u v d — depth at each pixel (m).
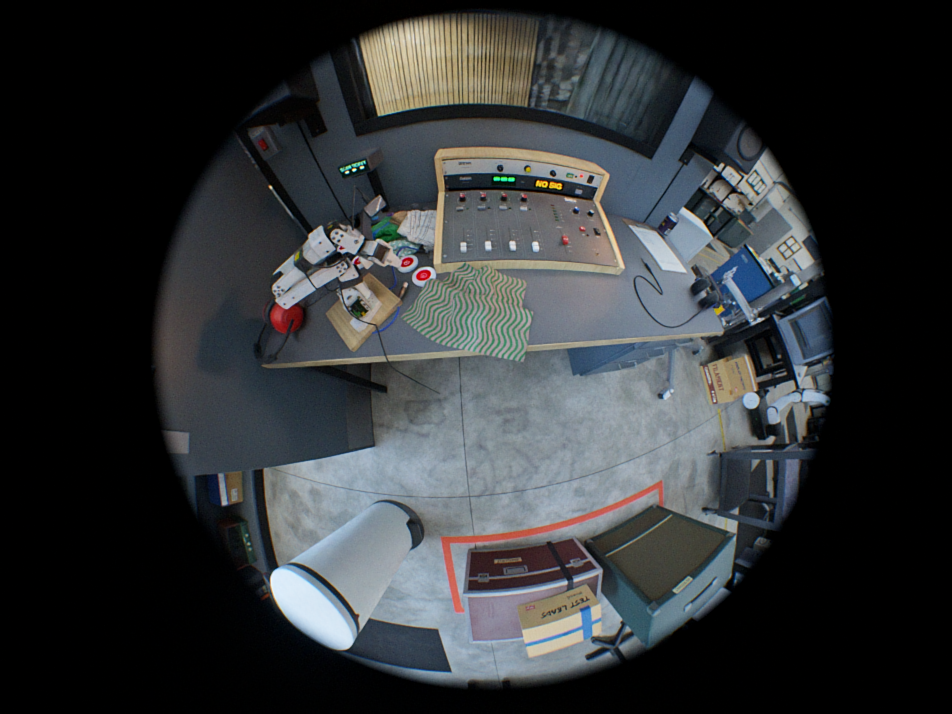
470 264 0.414
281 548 0.476
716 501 0.721
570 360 1.155
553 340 0.375
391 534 0.560
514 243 0.404
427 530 0.751
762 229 1.889
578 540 0.743
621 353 0.680
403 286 0.392
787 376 0.474
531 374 1.125
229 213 0.166
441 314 0.382
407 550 0.587
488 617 0.348
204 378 0.149
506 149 0.382
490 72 0.946
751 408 0.959
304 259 0.187
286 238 0.418
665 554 0.389
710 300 0.408
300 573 0.165
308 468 0.790
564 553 0.621
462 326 0.368
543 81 0.884
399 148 0.363
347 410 0.747
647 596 0.238
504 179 0.418
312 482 0.759
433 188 0.525
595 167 0.389
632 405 1.070
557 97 0.863
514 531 0.776
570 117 0.297
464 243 0.395
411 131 0.322
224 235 0.173
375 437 0.931
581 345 0.395
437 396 1.049
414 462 0.901
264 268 0.341
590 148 0.388
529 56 0.724
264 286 0.349
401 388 1.052
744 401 1.061
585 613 0.273
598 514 0.805
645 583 0.300
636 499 0.826
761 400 0.871
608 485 0.876
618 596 0.342
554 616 0.291
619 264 0.435
